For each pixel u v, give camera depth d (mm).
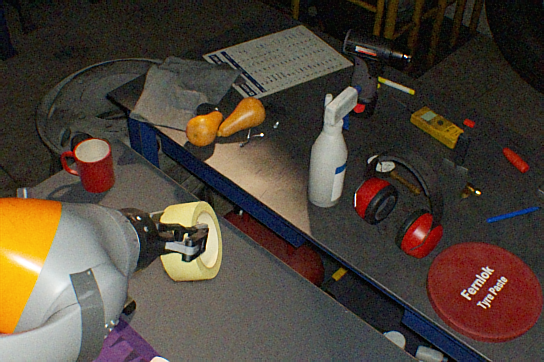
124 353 1108
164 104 1488
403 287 1144
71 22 3507
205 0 3718
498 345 1057
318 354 1125
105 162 1346
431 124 1449
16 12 3591
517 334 1056
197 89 1548
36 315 528
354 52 1382
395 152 1123
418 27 2930
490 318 1081
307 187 1288
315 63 1649
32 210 552
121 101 1513
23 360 486
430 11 2990
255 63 1639
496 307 1098
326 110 1134
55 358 511
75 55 3260
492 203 1307
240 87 1561
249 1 3724
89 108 2368
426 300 1124
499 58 3394
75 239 556
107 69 2221
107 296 547
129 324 1153
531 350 1049
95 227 600
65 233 552
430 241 1143
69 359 530
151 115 1467
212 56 1657
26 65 3187
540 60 3054
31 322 531
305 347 1134
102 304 533
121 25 3488
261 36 1744
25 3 3302
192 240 750
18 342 481
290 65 1638
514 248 1219
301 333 1156
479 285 1134
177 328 1153
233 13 3613
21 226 532
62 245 543
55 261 532
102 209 654
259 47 1695
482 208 1296
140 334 1140
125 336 1134
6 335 479
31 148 2723
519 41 3082
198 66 1619
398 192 1231
